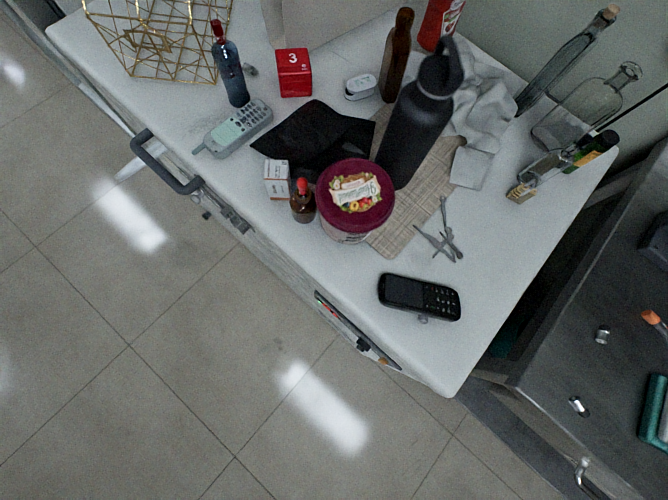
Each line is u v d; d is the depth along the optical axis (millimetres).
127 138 1488
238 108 584
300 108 584
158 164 558
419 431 1237
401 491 1174
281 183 478
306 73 548
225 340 1271
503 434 1077
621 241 560
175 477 1125
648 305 530
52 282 1276
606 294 529
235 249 1381
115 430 1150
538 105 649
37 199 1368
